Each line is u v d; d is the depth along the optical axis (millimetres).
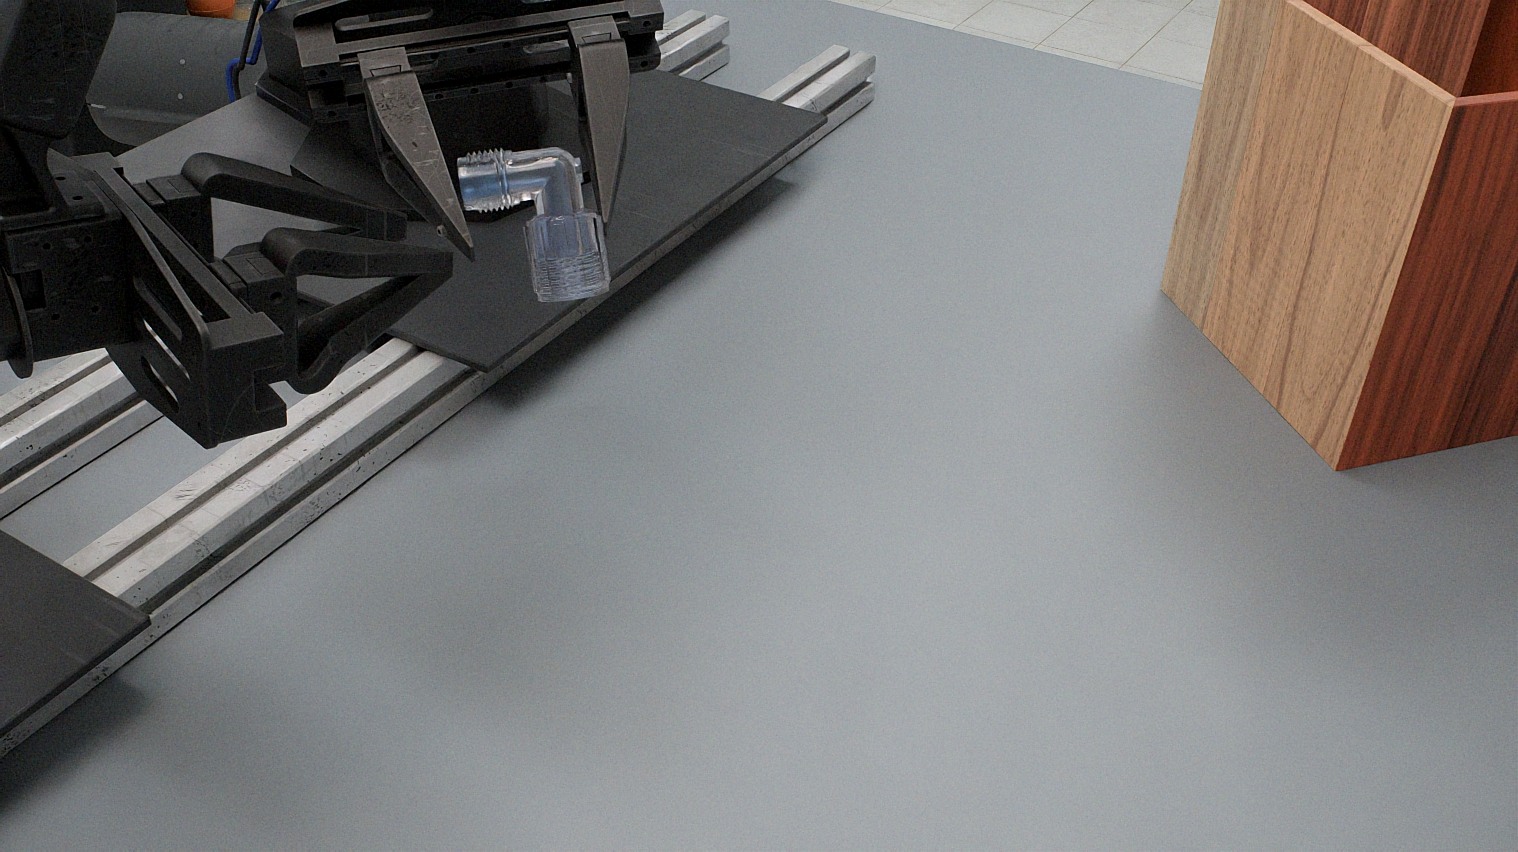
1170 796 610
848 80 1116
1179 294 920
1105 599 706
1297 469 792
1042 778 617
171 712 636
